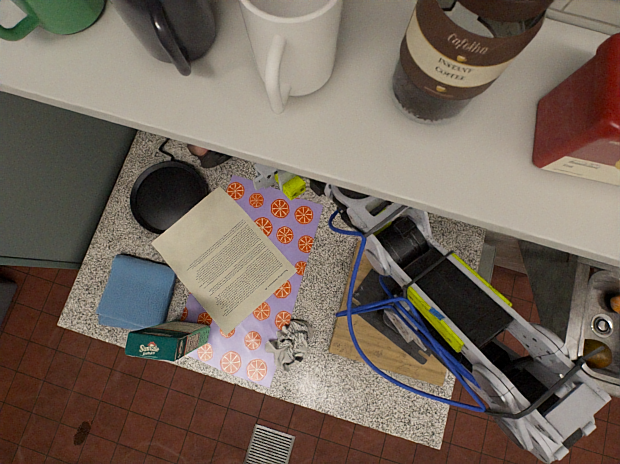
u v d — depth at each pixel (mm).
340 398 689
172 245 742
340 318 704
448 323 339
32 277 1623
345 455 1479
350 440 1490
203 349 706
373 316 695
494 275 1625
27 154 559
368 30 324
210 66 317
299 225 755
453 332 334
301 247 746
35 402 1518
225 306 722
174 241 739
